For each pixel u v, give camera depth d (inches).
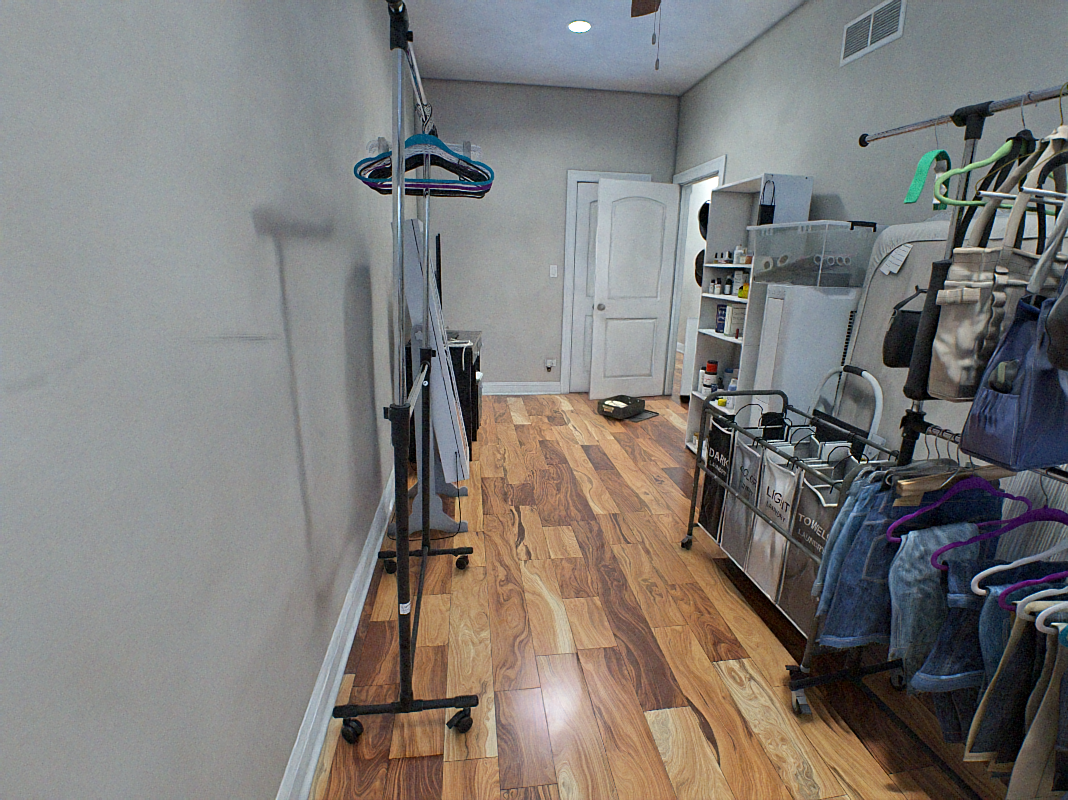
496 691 61.17
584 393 203.22
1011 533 56.93
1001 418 35.95
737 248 117.40
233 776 35.41
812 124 109.21
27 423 19.37
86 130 22.49
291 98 50.30
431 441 91.80
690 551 92.49
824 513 61.59
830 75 102.85
